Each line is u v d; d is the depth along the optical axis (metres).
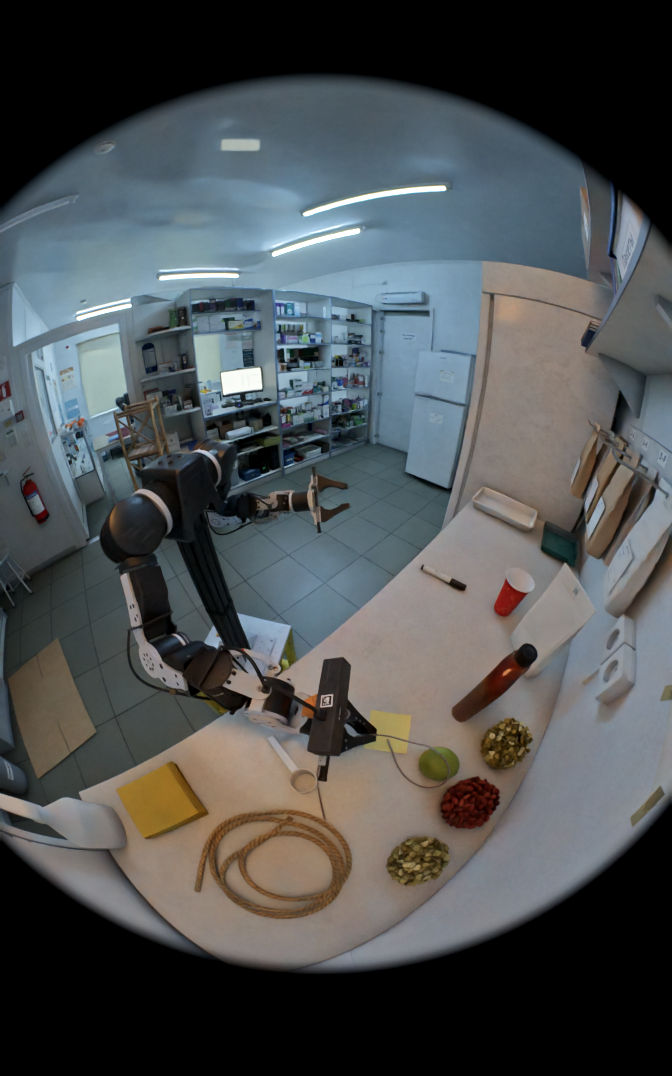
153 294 1.670
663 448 0.225
